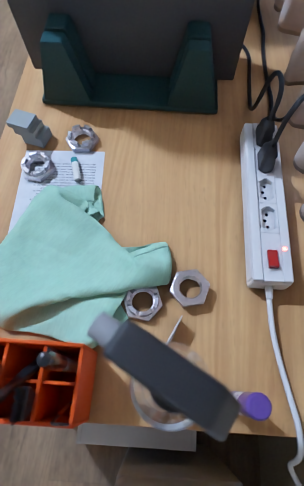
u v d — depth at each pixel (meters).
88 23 0.505
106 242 0.442
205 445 0.850
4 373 0.321
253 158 0.486
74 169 0.505
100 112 0.568
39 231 0.463
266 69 0.610
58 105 0.573
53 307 0.419
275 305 0.435
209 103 0.548
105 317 0.184
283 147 0.544
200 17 0.486
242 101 0.585
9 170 0.516
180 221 0.484
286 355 0.410
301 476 0.623
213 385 0.169
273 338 0.405
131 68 0.577
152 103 0.562
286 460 0.696
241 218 0.488
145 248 0.456
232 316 0.429
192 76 0.503
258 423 0.379
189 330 0.420
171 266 0.441
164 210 0.491
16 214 0.484
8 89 1.392
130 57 0.556
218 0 0.462
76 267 0.440
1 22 1.570
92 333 0.181
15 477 0.840
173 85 0.536
